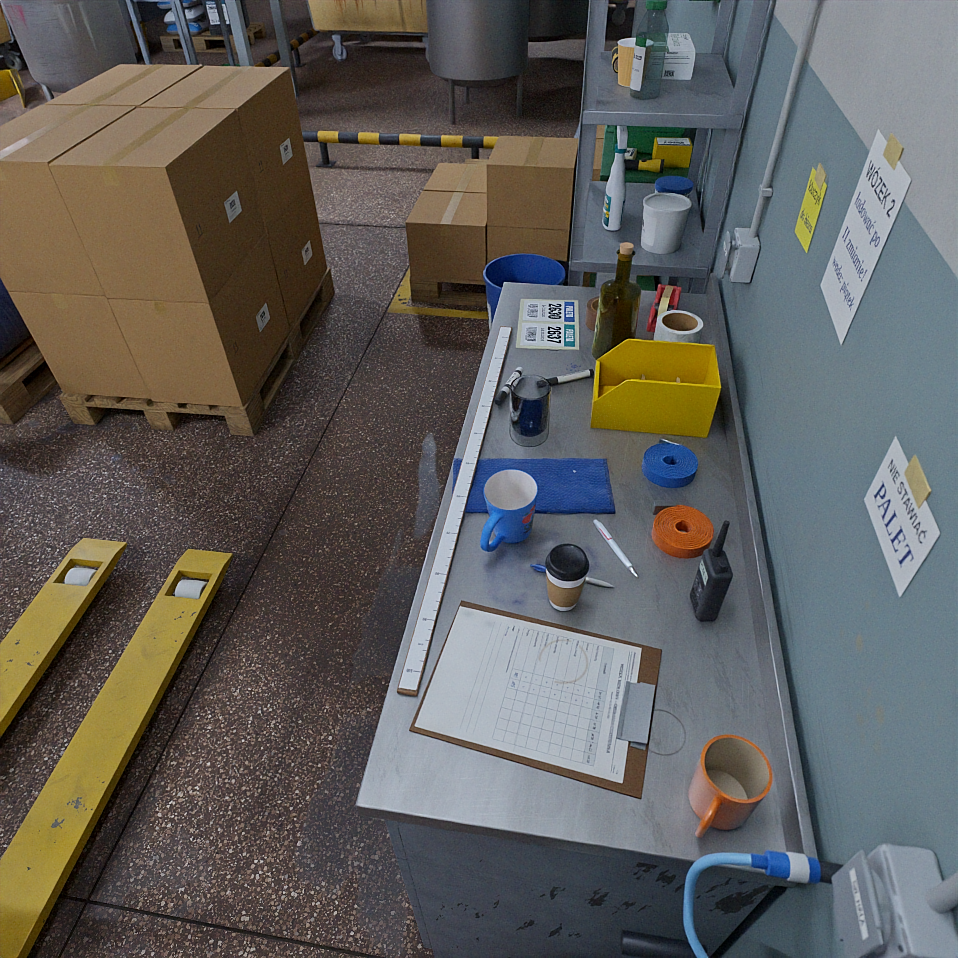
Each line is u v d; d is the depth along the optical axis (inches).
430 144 189.07
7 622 85.84
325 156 196.46
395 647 82.16
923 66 28.73
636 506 49.25
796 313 42.72
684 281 94.78
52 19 177.15
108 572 88.17
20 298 98.89
